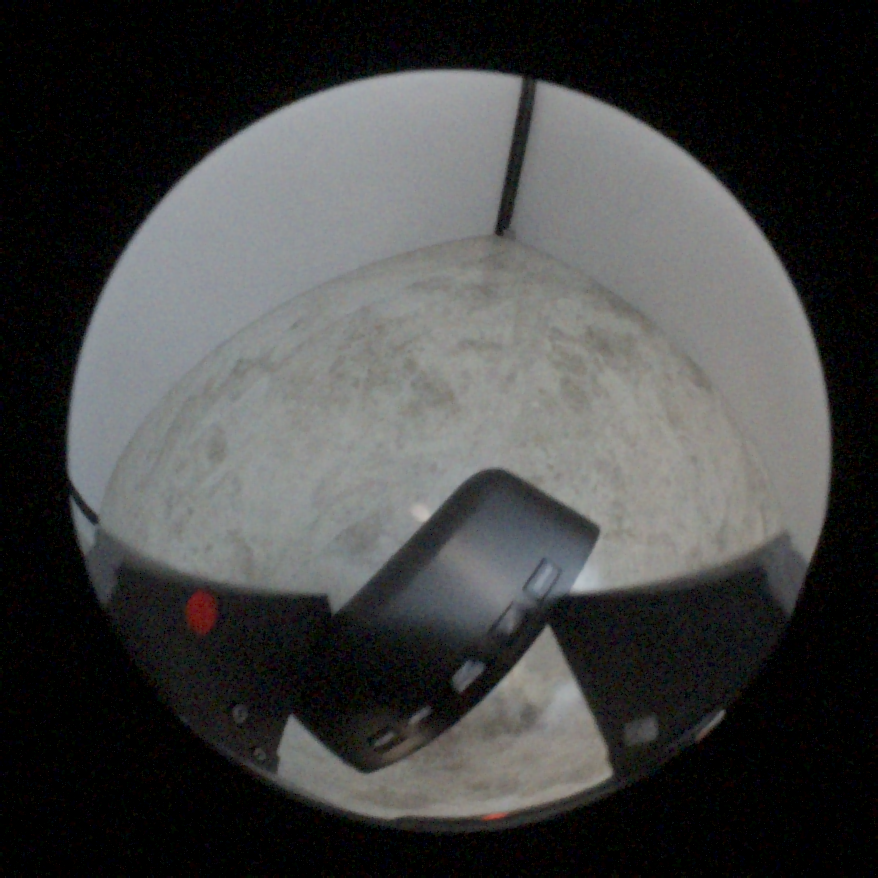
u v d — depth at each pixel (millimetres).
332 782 52
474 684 63
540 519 94
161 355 159
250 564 139
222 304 195
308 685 59
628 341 282
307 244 223
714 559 159
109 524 99
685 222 149
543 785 60
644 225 215
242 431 182
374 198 225
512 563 85
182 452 167
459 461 187
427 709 57
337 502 166
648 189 152
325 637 71
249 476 167
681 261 209
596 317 296
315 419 193
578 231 309
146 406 169
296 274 246
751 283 107
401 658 68
